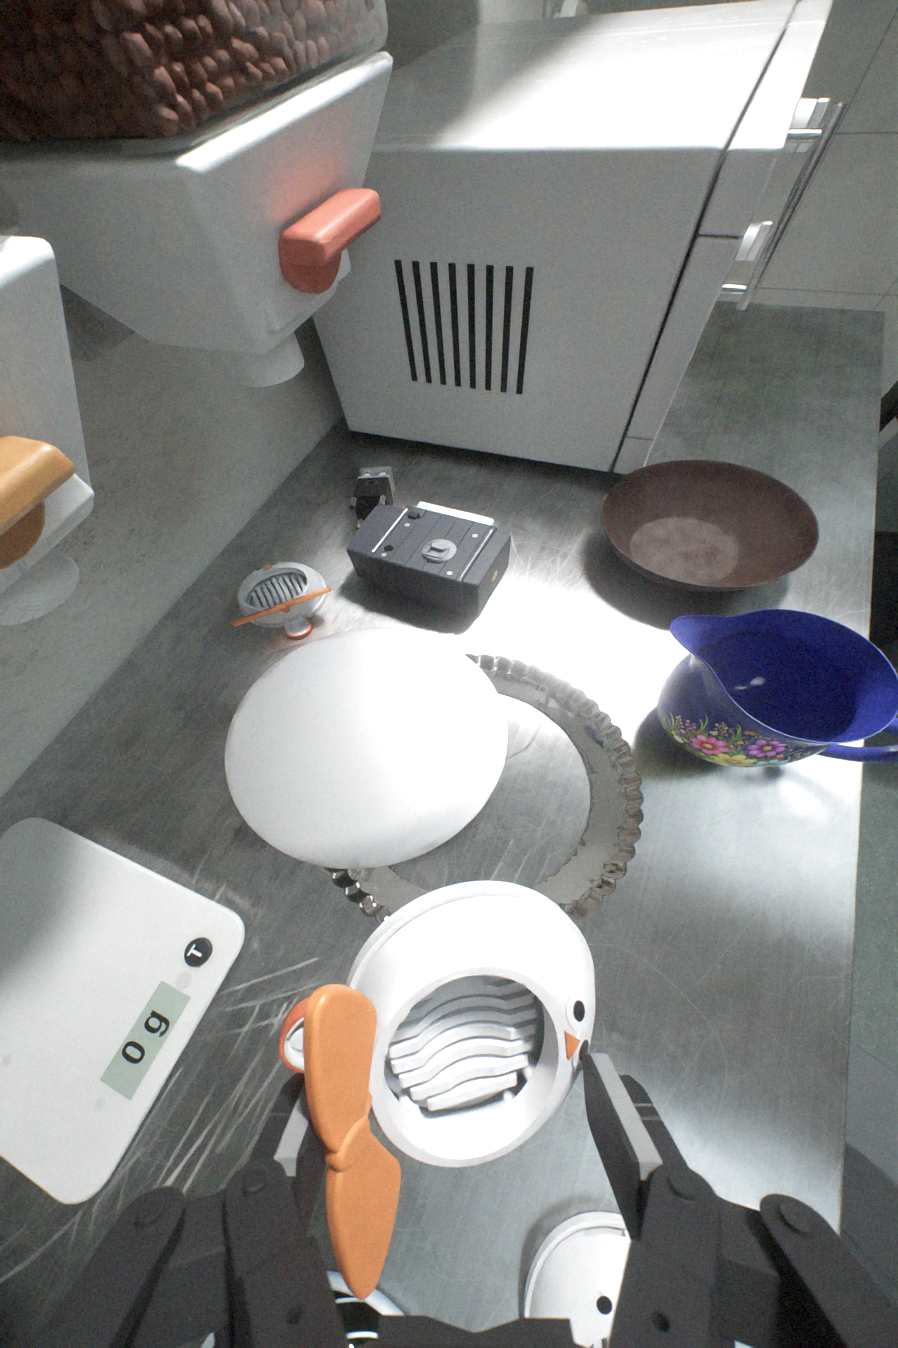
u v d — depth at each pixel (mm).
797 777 330
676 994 276
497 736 336
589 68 362
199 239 186
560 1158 246
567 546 458
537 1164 245
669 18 427
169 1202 90
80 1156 250
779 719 329
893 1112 840
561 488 499
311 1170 106
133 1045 273
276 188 197
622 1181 104
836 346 582
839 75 905
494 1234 234
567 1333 71
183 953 295
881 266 1122
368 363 467
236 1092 271
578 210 304
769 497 418
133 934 303
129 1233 84
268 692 372
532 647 404
